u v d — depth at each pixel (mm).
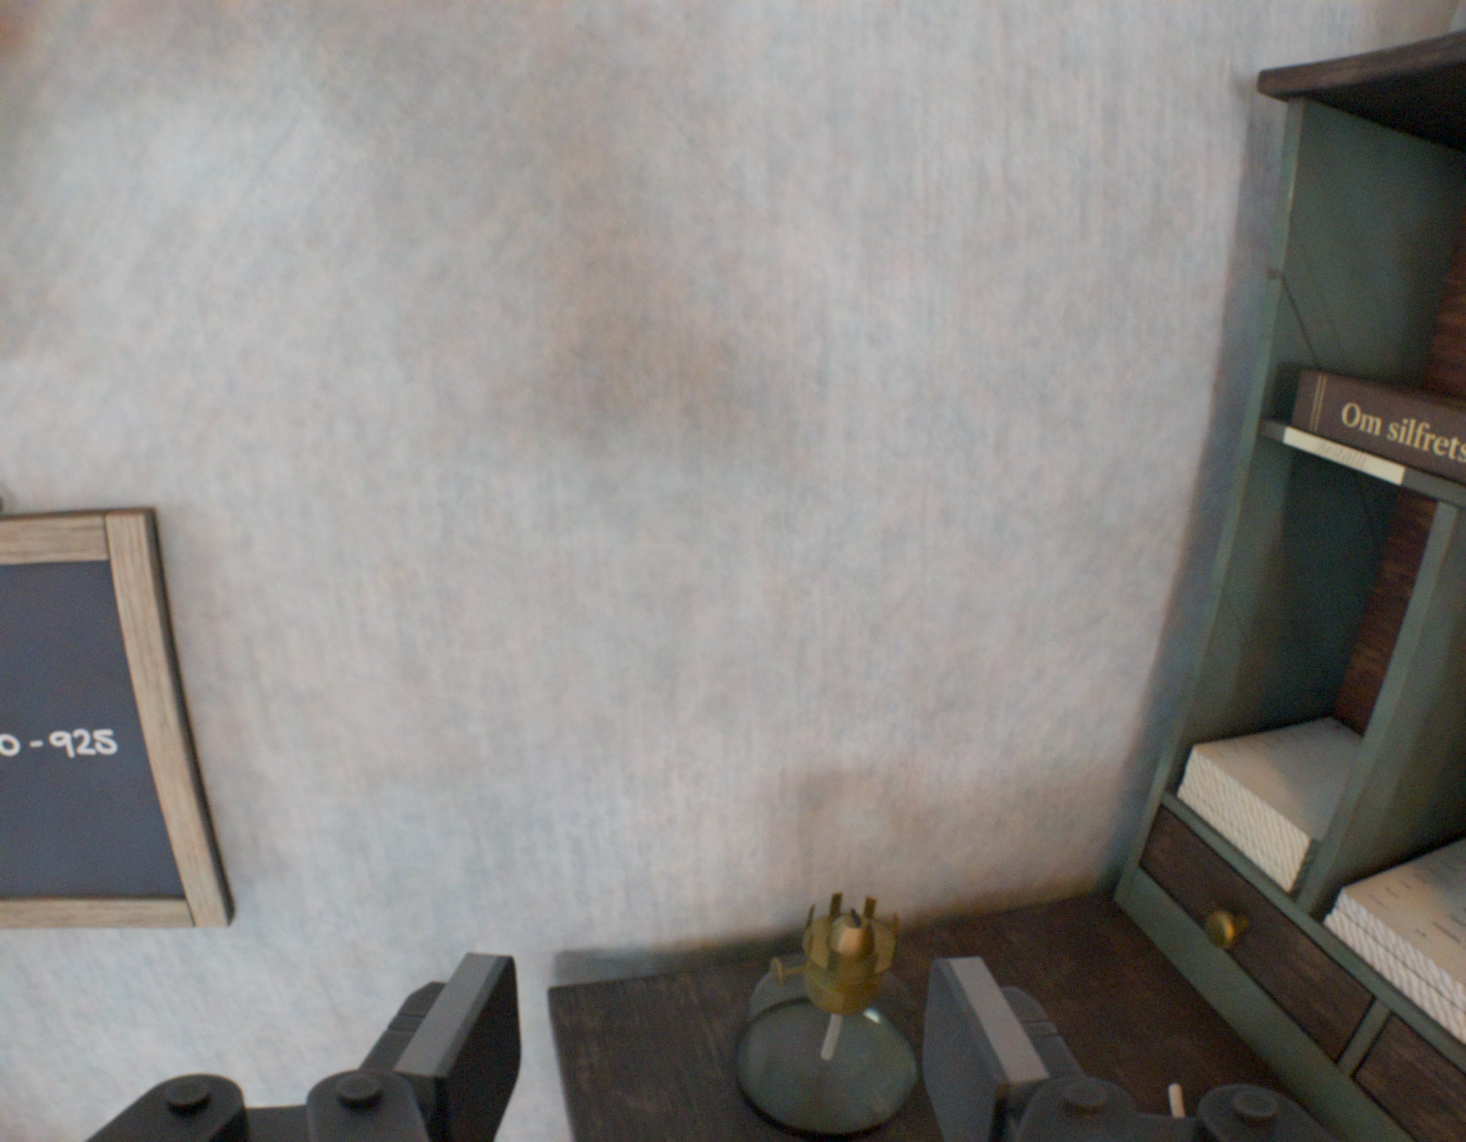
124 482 382
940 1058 119
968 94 420
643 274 416
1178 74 442
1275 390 473
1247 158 473
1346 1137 397
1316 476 507
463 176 377
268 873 478
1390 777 414
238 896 478
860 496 489
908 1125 434
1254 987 474
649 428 445
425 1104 93
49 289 340
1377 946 396
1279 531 514
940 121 422
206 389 379
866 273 443
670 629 488
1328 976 420
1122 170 456
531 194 388
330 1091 86
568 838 521
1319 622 558
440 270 390
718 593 488
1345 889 420
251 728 445
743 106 396
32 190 322
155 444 381
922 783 577
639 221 406
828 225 429
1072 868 656
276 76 337
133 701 413
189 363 373
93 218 335
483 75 362
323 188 362
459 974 119
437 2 343
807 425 466
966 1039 107
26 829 418
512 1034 126
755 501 474
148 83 321
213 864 453
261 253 364
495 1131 112
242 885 477
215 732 440
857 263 440
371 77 349
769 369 449
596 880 538
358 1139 78
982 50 412
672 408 444
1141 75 437
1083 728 601
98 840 433
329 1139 77
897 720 552
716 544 477
